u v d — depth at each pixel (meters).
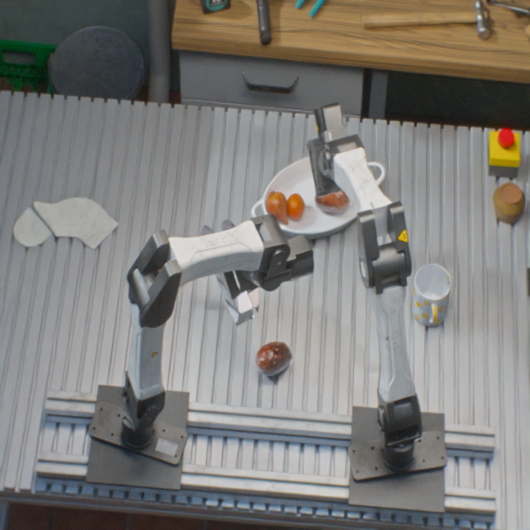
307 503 3.280
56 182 3.716
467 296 3.566
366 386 3.456
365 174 3.171
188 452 3.351
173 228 3.668
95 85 4.926
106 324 3.514
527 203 3.714
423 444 3.302
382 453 3.290
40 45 4.864
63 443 3.358
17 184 3.711
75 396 3.369
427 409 3.428
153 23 4.720
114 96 4.947
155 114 3.827
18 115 3.819
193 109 3.837
